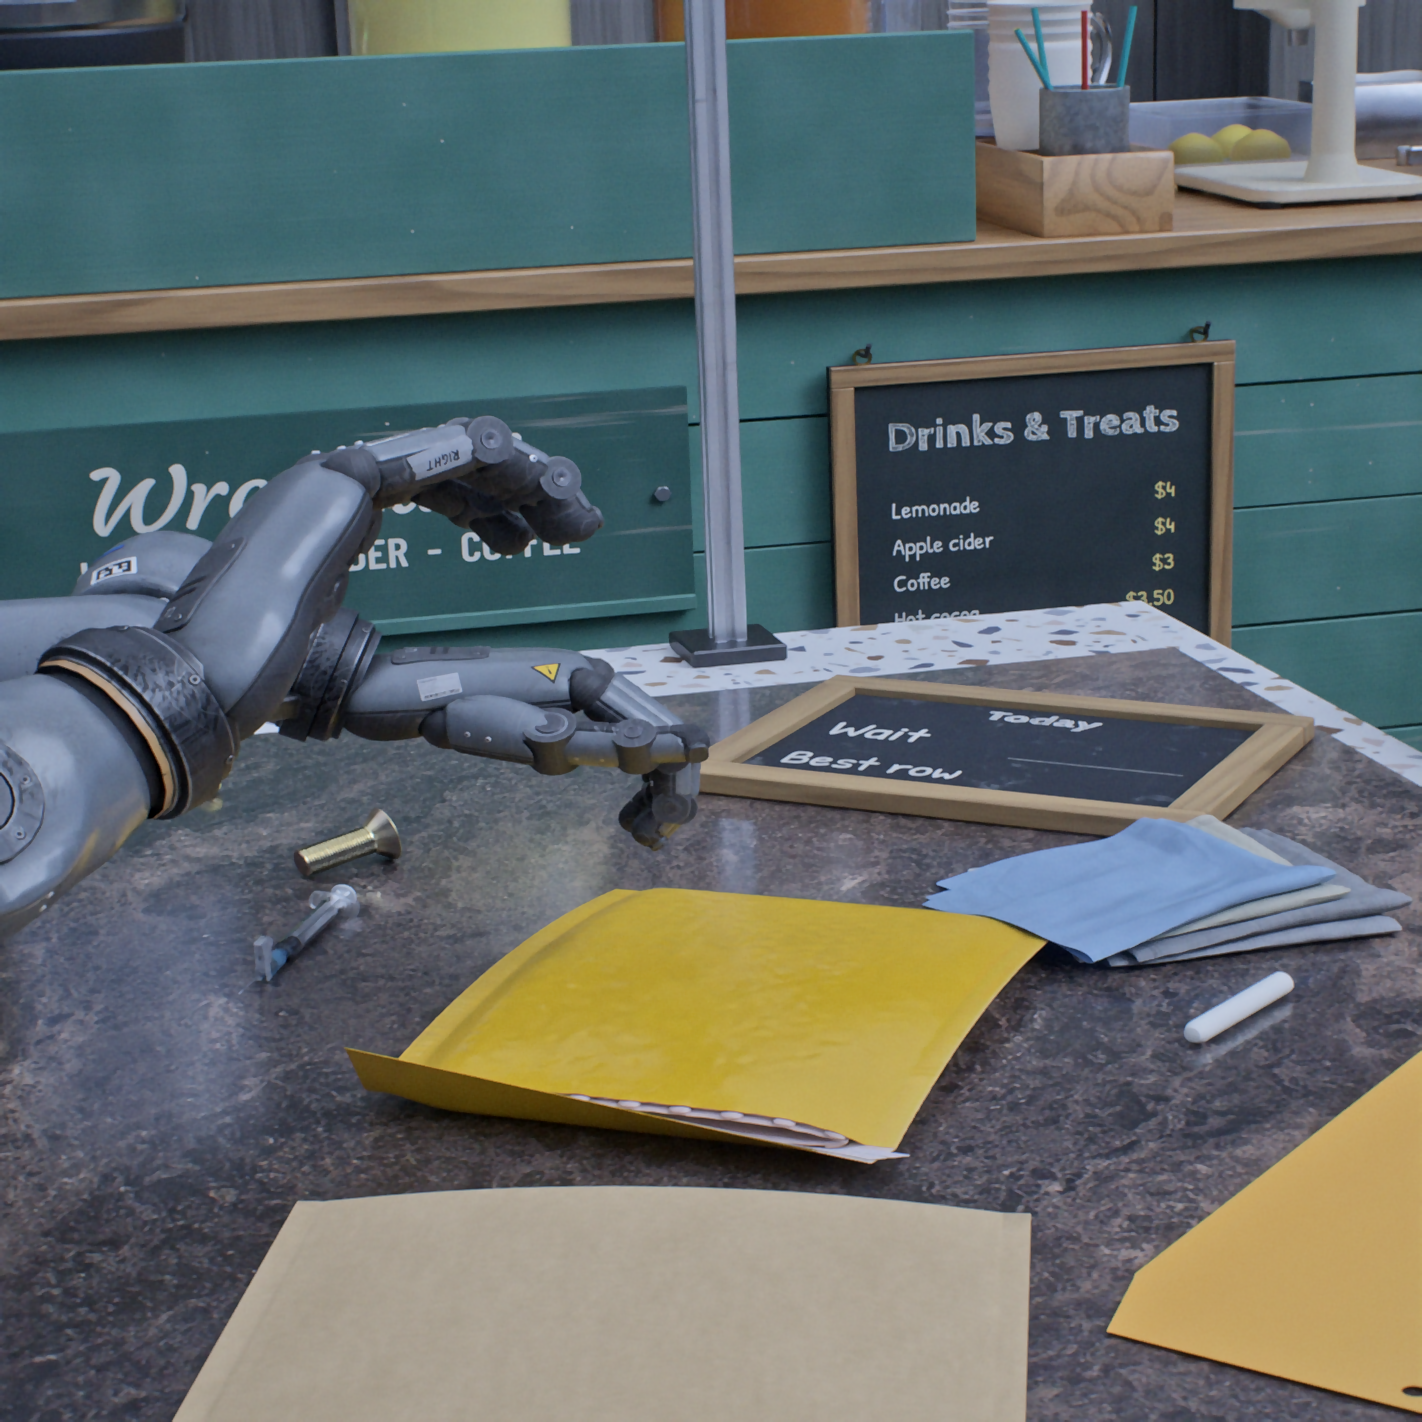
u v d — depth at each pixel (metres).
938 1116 1.235
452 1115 1.250
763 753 1.713
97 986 1.407
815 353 2.660
